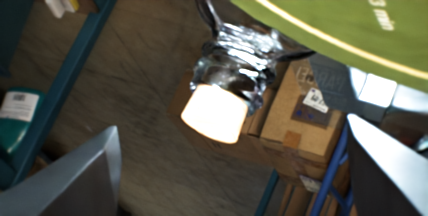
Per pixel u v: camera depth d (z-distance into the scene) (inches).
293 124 97.14
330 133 95.84
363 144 7.34
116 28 119.89
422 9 5.09
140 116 150.69
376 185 7.03
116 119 158.06
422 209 5.95
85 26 86.07
